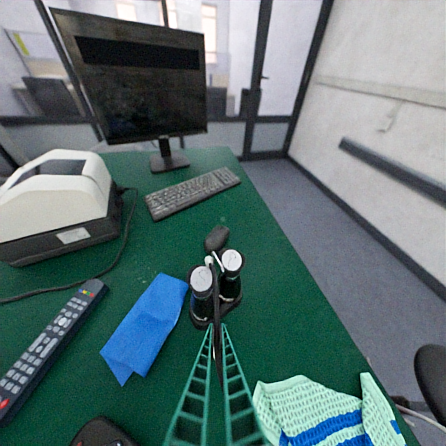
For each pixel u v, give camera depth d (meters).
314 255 1.501
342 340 0.314
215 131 2.347
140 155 0.807
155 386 0.254
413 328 1.123
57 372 0.257
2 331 0.288
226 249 0.284
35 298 0.328
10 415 0.216
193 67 0.604
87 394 0.243
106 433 0.205
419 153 1.309
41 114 2.367
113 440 0.204
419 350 0.550
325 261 1.462
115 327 0.303
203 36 0.570
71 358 0.269
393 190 1.505
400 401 0.639
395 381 0.922
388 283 1.352
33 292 0.329
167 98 0.617
